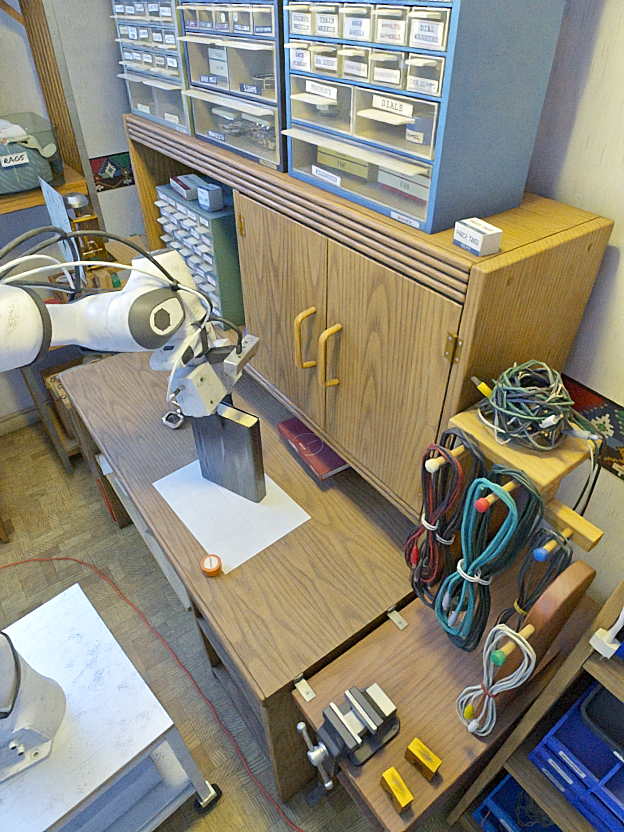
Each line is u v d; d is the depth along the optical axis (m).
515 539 0.631
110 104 1.863
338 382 0.891
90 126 1.863
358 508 1.104
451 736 0.787
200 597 0.949
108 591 1.705
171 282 0.808
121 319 0.774
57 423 2.143
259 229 0.908
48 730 0.857
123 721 0.895
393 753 0.770
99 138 1.902
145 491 1.140
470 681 0.850
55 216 1.376
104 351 0.859
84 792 0.810
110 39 1.752
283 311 0.954
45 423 1.977
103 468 1.604
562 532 0.611
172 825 1.220
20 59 1.631
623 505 0.876
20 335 0.603
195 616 1.262
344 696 0.768
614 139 0.665
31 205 1.516
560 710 0.939
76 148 1.540
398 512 1.095
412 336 0.696
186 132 1.036
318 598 0.946
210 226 1.120
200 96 0.969
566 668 0.648
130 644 1.569
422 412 0.743
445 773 0.748
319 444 1.157
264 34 0.755
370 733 0.762
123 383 1.436
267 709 0.843
